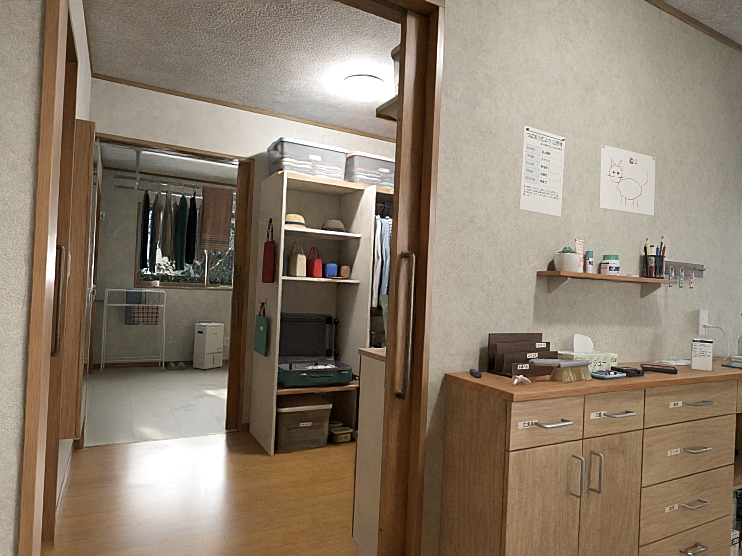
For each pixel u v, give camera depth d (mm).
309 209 3728
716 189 2275
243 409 3505
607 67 1878
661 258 1942
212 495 2442
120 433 3336
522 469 1294
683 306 2157
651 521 1581
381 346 3731
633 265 1977
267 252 3167
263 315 3209
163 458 2911
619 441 1493
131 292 5644
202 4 2210
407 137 1494
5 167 975
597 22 1846
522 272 1675
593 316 1861
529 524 1310
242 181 3523
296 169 3280
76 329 2161
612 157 1899
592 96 1838
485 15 1577
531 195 1688
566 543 1383
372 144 3986
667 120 2076
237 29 2415
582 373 1521
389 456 1480
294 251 3674
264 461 2938
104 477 2599
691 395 1684
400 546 1504
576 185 1802
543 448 1331
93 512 2212
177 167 5488
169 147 3228
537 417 1318
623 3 1920
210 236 4749
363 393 1965
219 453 3038
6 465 983
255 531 2109
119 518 2168
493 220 1607
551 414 1345
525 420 1296
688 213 2165
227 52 2664
